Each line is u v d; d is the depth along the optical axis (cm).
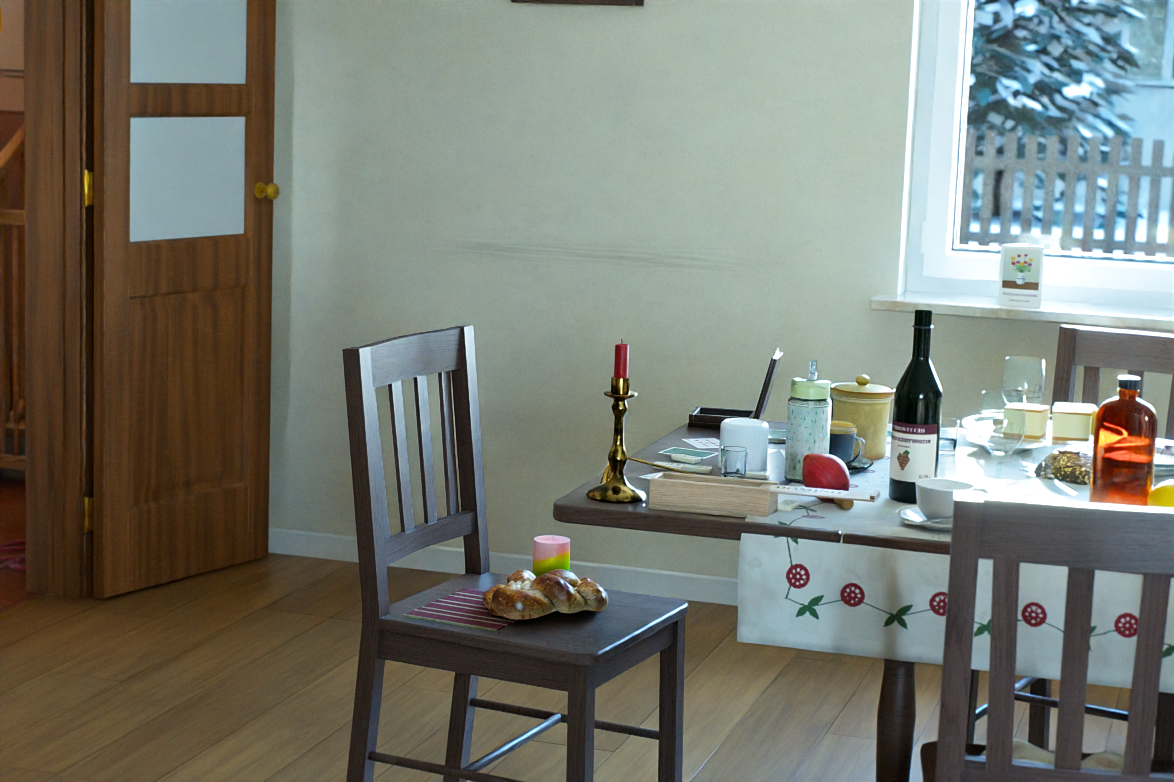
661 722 393.4
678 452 370.0
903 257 549.9
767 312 557.4
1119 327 519.9
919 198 553.6
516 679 362.6
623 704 480.0
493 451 585.6
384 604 373.4
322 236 592.2
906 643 309.7
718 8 550.4
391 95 580.5
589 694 356.7
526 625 370.9
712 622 552.0
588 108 564.4
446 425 398.8
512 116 571.0
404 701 476.3
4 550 598.4
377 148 583.8
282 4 586.4
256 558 597.7
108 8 528.4
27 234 543.1
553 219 571.4
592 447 576.9
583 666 355.3
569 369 575.8
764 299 557.1
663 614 381.5
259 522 597.0
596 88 563.0
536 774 431.8
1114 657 301.0
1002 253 530.5
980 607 305.5
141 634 521.6
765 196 553.4
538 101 568.2
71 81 533.5
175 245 557.3
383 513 378.1
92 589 556.7
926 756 308.9
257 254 583.7
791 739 459.9
